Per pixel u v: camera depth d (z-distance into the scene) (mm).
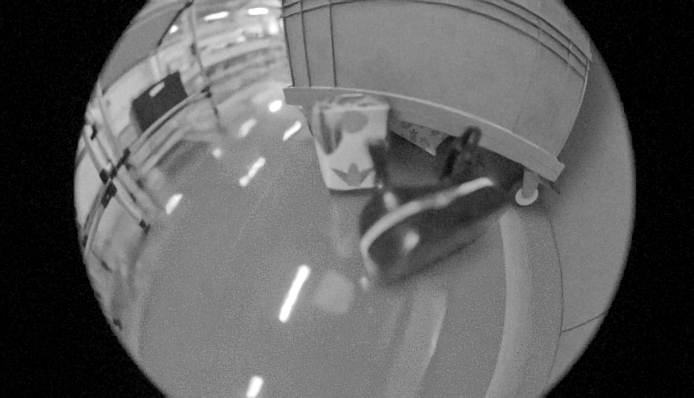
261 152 458
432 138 423
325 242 275
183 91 599
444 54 180
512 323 142
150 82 2876
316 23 211
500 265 219
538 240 231
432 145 419
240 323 173
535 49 84
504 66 140
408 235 136
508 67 137
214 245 261
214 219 302
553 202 250
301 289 222
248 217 308
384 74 248
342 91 289
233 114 745
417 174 376
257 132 549
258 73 2003
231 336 154
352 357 155
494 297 184
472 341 145
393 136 484
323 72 289
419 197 163
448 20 135
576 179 163
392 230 149
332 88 295
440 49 177
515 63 125
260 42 3531
